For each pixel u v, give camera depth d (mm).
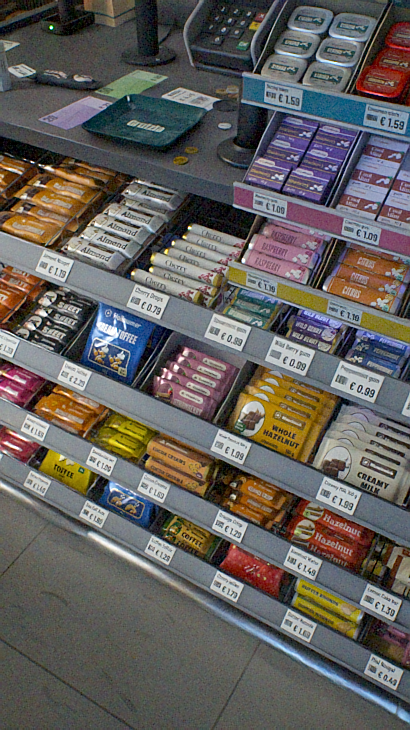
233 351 943
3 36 1517
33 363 1269
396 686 1217
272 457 1086
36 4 1791
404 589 1164
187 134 1145
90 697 1381
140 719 1350
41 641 1466
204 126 1169
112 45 1475
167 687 1396
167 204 1159
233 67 902
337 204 889
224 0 928
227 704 1372
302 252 964
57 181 1229
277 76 819
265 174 897
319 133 915
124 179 1259
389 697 1266
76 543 1645
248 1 909
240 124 1045
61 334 1332
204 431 1132
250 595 1337
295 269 958
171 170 1053
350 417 1130
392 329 902
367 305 916
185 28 896
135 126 1156
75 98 1258
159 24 1584
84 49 1456
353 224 846
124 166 1099
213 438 1125
